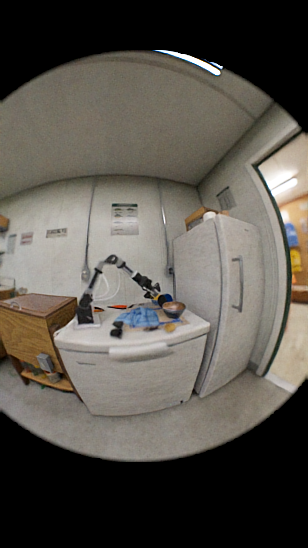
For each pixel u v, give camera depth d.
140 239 1.086
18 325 0.335
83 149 0.698
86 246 0.976
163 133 0.595
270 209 0.417
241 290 0.356
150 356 0.345
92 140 0.620
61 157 0.708
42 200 0.966
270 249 0.472
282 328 0.259
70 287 0.921
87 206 1.047
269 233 0.469
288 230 0.953
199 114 0.333
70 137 0.519
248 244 0.475
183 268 0.859
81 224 1.014
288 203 0.819
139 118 0.452
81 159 0.819
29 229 0.902
